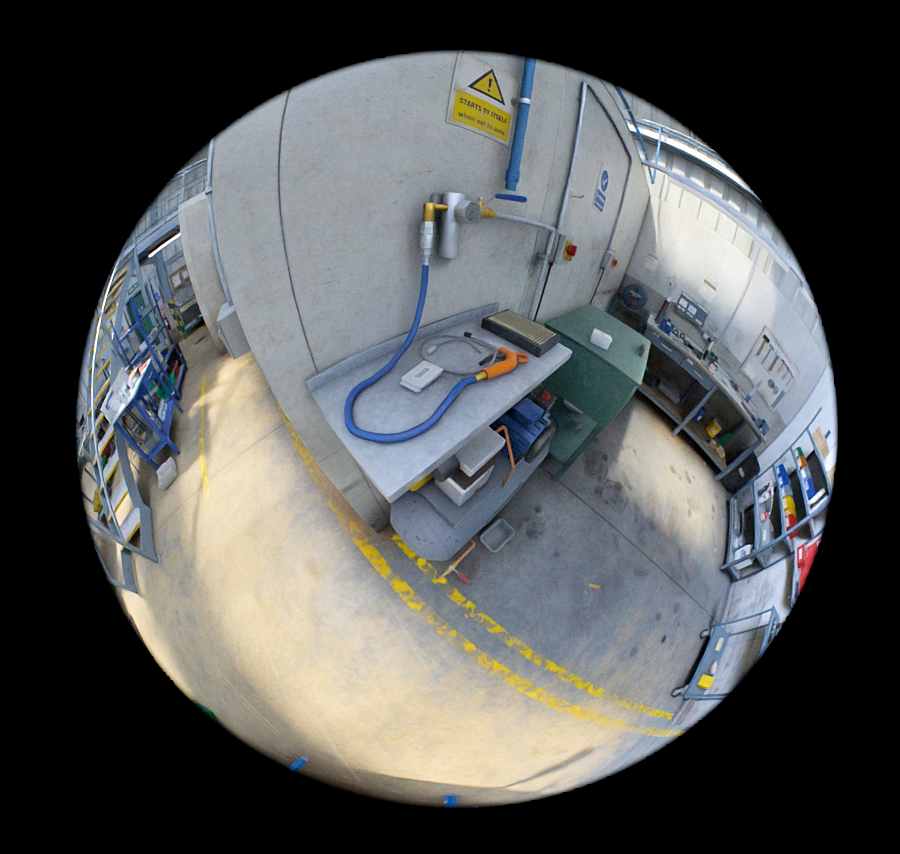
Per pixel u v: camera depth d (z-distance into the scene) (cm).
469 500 82.8
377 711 52.3
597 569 114.0
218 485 115.7
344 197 21.0
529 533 129.1
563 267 84.5
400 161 20.5
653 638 74.8
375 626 87.9
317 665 64.4
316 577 98.5
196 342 247.9
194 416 148.5
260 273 20.7
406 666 75.3
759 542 60.8
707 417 190.0
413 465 34.4
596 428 107.1
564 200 49.6
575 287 109.3
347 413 37.4
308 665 62.7
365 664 72.2
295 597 87.8
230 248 14.2
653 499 146.5
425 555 81.1
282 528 111.4
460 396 44.2
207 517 98.1
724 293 103.3
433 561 115.2
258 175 8.7
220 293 164.5
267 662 53.7
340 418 38.3
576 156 32.8
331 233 24.6
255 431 150.9
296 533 111.7
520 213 46.5
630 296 179.7
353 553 111.7
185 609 45.4
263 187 11.0
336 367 42.9
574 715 48.2
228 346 29.3
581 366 95.7
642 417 207.9
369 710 51.8
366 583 102.4
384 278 38.1
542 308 96.2
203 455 126.4
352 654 74.6
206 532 91.3
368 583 102.6
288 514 117.8
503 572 113.8
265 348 29.1
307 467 140.0
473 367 50.2
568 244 60.8
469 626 93.5
